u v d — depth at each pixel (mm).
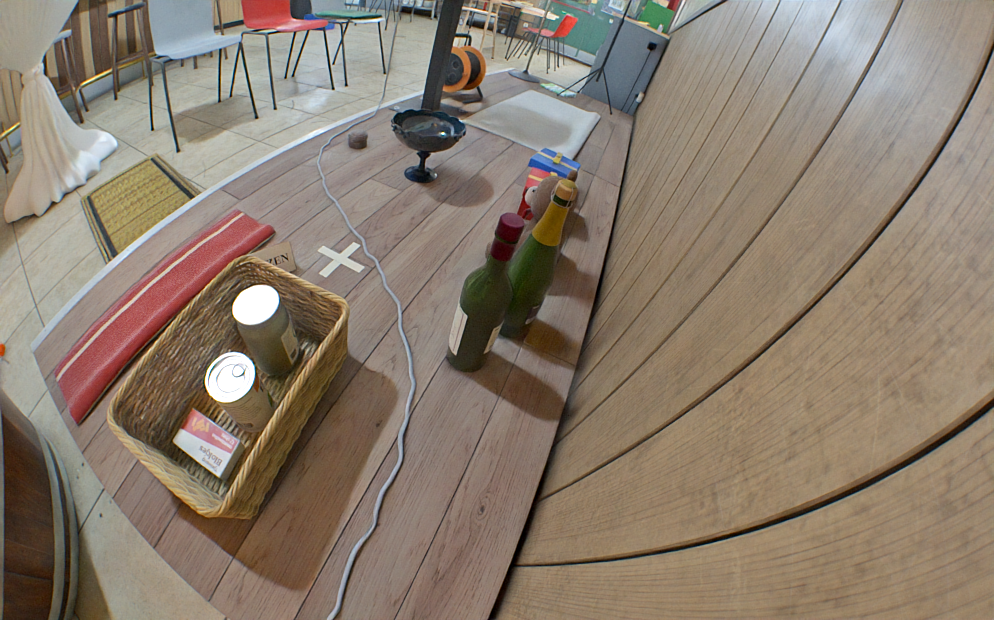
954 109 60
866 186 133
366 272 696
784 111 254
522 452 546
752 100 340
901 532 55
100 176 827
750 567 116
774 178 250
